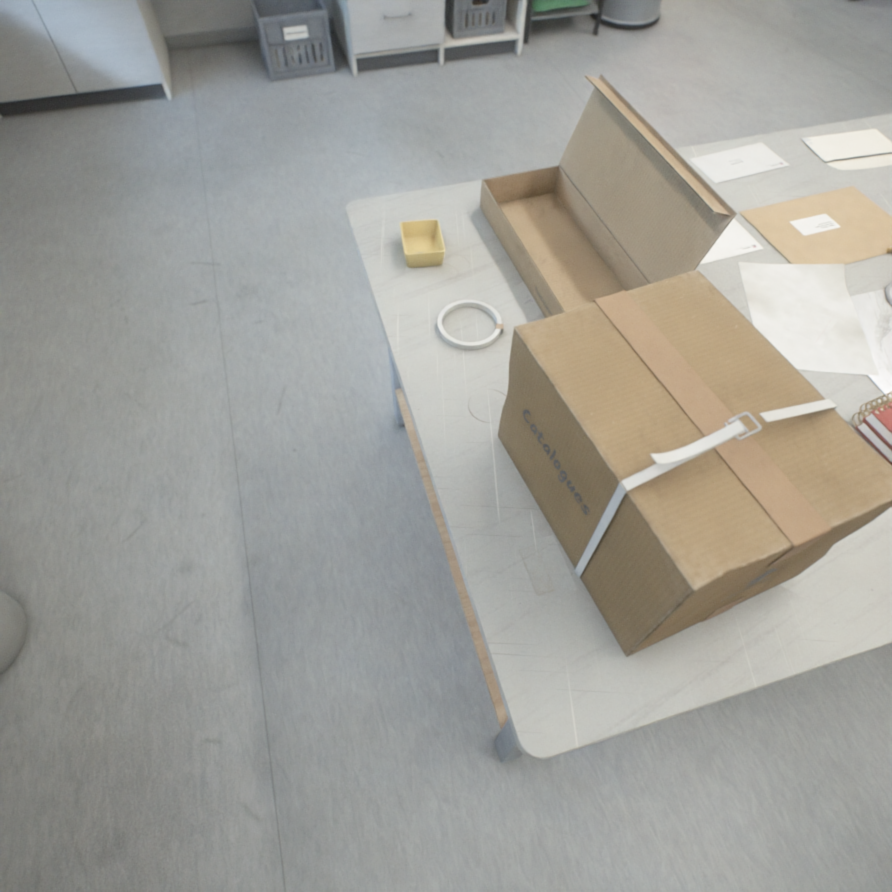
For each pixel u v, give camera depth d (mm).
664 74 3347
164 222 2561
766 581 782
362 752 1435
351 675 1533
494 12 3401
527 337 778
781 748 1449
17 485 1834
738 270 1248
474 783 1401
